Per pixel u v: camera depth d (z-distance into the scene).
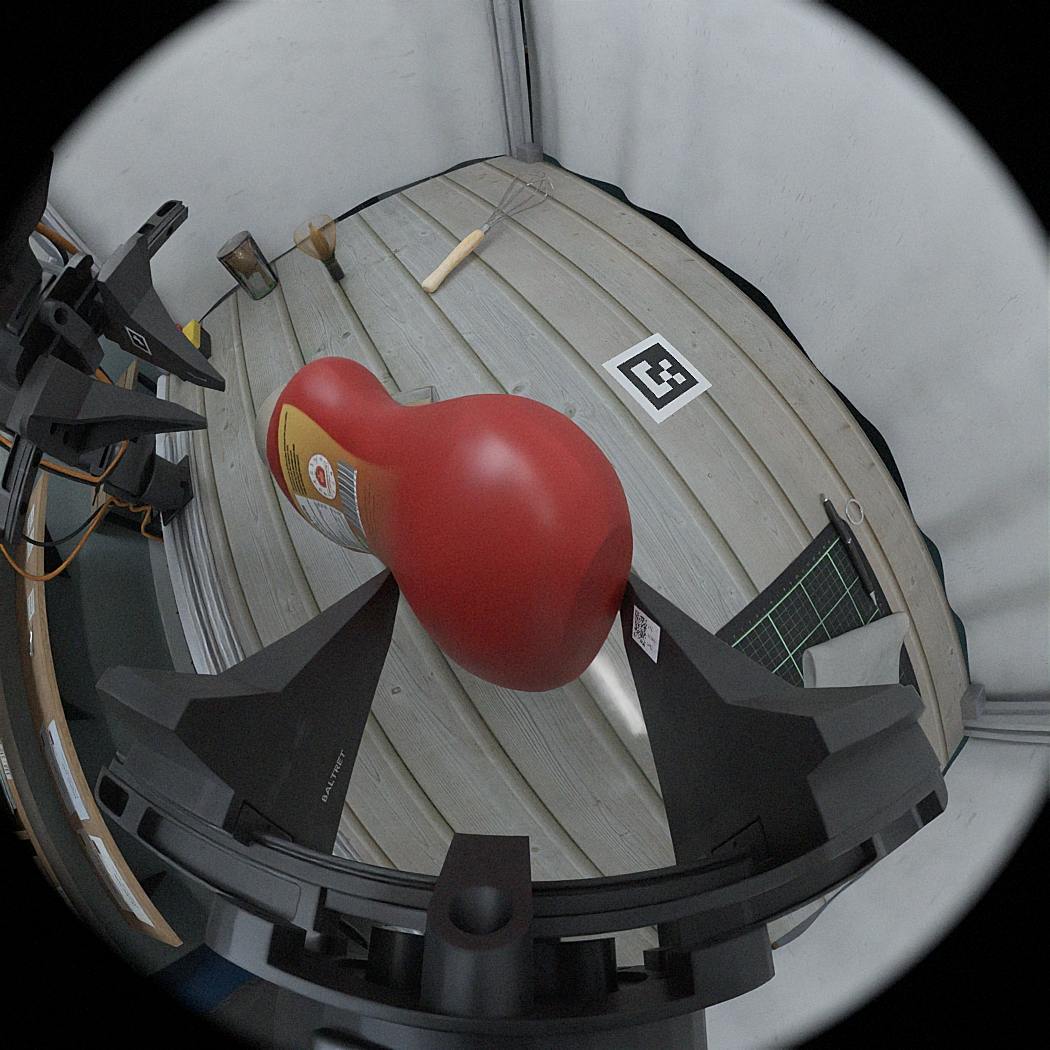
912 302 0.195
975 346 0.150
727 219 0.358
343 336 0.427
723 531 0.333
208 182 0.289
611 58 0.247
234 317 0.475
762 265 0.374
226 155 0.267
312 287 0.466
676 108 0.269
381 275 0.454
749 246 0.367
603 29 0.197
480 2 0.184
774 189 0.267
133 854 0.315
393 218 0.499
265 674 0.059
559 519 0.068
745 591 0.317
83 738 0.413
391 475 0.087
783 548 0.323
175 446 0.409
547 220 0.464
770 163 0.240
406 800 0.287
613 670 0.309
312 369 0.118
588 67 0.281
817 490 0.334
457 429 0.073
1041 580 0.111
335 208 0.506
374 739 0.305
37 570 0.347
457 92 0.385
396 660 0.323
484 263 0.442
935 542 0.298
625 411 0.370
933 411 0.245
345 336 0.426
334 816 0.066
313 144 0.357
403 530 0.082
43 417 0.050
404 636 0.329
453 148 0.507
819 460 0.343
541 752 0.295
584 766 0.288
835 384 0.363
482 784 0.289
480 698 0.311
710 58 0.157
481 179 0.518
